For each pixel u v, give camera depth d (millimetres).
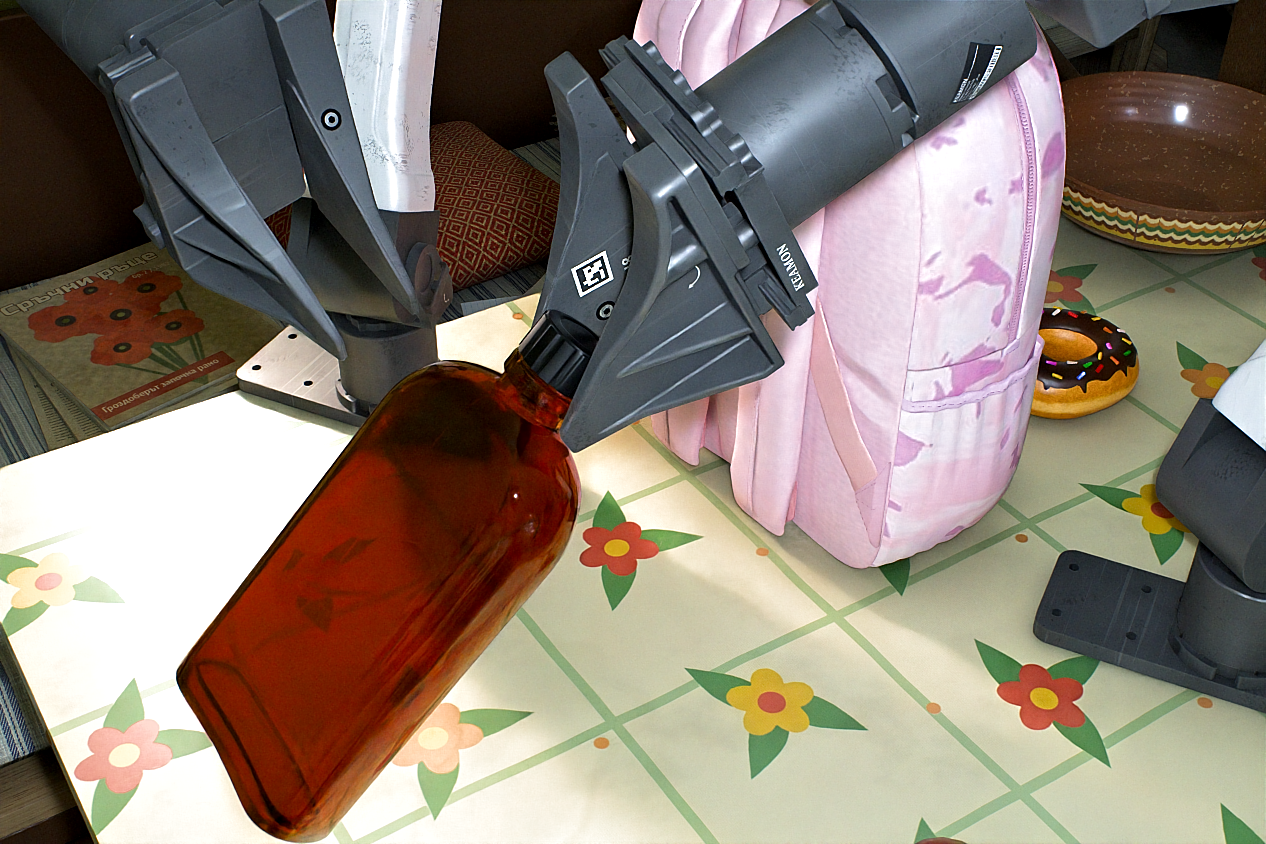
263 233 569
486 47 1896
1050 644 841
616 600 867
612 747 783
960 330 777
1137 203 1086
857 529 860
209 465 957
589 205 534
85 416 1465
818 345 815
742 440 882
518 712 800
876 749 784
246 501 930
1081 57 2292
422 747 781
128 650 832
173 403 1469
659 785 764
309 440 978
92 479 945
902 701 809
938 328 772
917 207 732
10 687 1222
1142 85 1258
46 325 1562
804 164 502
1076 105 1250
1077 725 798
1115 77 1255
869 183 744
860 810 753
